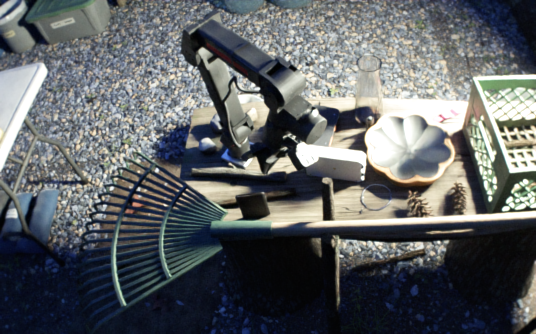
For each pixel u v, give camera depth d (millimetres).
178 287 1809
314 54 2482
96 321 1769
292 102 872
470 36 2405
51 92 2729
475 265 1500
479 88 1032
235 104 1105
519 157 1130
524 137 1164
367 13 2643
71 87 2704
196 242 830
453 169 1147
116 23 3045
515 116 1156
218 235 827
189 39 914
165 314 1748
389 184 1155
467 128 1172
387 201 1128
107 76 2699
